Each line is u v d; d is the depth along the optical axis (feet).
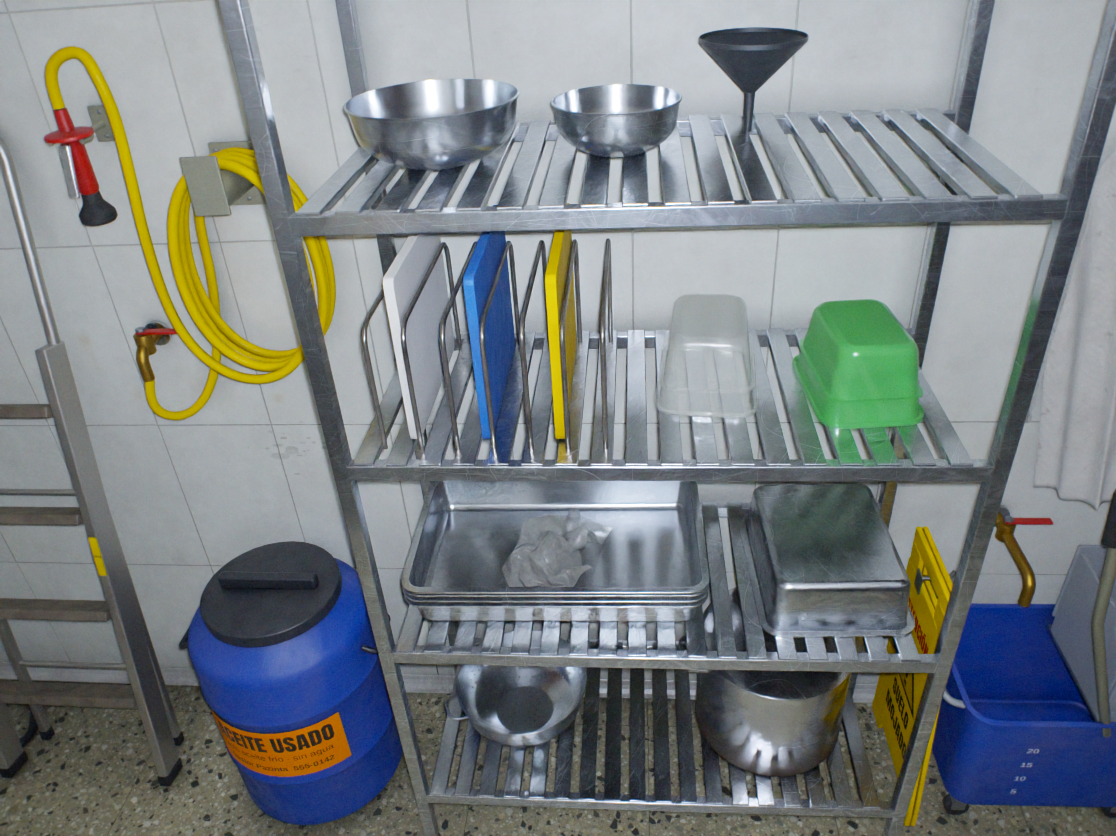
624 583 4.975
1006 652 6.136
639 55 4.296
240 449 5.879
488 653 4.733
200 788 6.368
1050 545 5.840
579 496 5.554
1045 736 5.203
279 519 6.213
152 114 4.634
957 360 5.113
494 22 4.259
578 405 4.396
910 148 4.452
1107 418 4.770
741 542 5.385
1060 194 3.165
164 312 5.320
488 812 6.097
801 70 4.279
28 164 4.841
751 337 4.921
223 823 6.117
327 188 3.634
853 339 4.028
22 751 6.590
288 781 5.676
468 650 4.751
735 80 3.901
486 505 5.619
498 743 5.680
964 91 4.145
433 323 4.468
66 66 4.521
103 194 4.912
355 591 5.700
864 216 3.219
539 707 6.056
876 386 4.019
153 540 6.426
